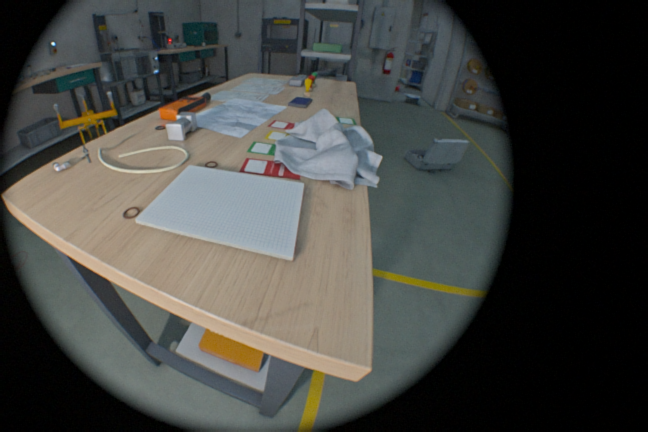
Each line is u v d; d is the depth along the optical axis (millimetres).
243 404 733
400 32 3753
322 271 238
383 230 1496
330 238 277
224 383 652
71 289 1081
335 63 4456
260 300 211
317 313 200
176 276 230
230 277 231
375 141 2739
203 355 706
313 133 497
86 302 1032
